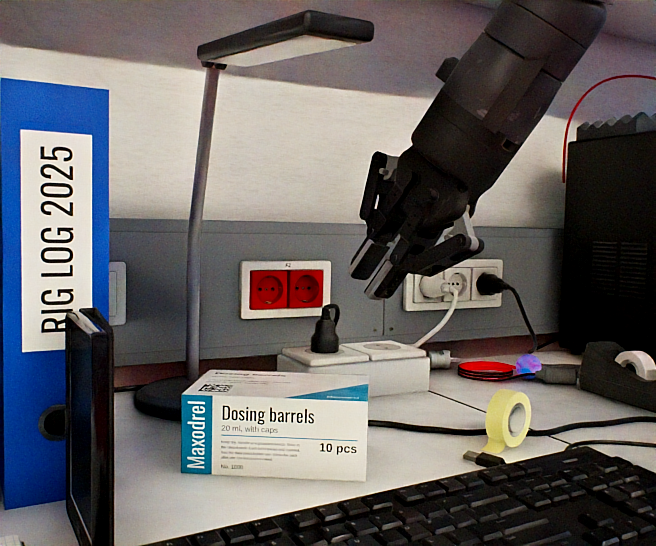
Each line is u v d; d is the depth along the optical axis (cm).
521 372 97.9
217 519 50.1
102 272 53.1
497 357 114.8
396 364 87.2
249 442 58.4
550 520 47.5
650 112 141.6
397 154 112.6
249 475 58.6
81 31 88.1
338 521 45.2
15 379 50.6
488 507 47.8
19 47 84.8
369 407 81.7
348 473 58.0
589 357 91.2
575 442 68.7
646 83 140.4
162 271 88.3
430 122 50.7
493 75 47.5
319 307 98.8
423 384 89.5
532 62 46.7
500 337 126.3
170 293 89.0
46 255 51.0
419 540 43.2
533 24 46.0
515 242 117.0
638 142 105.0
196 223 81.5
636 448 68.7
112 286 84.9
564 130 130.3
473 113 48.5
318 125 105.3
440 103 50.3
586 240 114.5
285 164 103.1
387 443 68.4
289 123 102.9
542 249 120.2
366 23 51.3
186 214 96.4
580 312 115.8
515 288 117.8
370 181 58.0
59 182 51.1
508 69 47.1
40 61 86.1
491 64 47.5
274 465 58.4
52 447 52.2
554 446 68.7
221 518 50.3
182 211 96.1
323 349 85.6
